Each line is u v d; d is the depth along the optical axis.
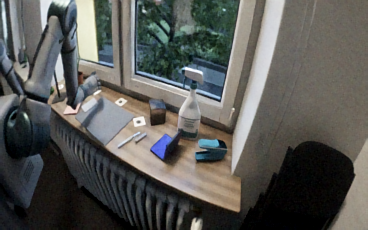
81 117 0.645
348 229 0.266
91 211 1.016
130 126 0.679
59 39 0.269
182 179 0.523
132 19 0.659
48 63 0.241
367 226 0.163
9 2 0.687
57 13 0.240
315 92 0.334
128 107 0.787
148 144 0.618
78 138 0.725
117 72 0.813
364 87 0.232
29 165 0.243
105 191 0.775
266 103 0.410
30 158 0.252
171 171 0.540
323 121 0.354
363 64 0.212
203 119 0.790
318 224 0.379
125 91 0.882
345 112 0.303
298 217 0.403
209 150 0.575
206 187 0.512
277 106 0.401
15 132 0.166
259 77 0.449
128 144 0.595
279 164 0.481
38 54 0.213
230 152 0.663
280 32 0.315
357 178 0.298
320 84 0.318
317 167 0.320
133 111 0.769
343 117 0.312
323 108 0.339
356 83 0.248
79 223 0.896
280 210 0.385
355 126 0.295
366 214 0.189
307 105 0.360
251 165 0.523
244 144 0.496
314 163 0.321
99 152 0.696
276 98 0.392
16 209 0.595
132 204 0.695
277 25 0.320
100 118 0.672
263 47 0.444
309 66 0.315
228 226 0.757
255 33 0.534
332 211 0.324
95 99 0.789
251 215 0.486
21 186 0.192
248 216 0.520
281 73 0.358
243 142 0.508
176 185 0.500
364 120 0.265
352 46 0.219
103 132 0.608
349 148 0.334
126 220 0.884
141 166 0.530
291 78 0.351
